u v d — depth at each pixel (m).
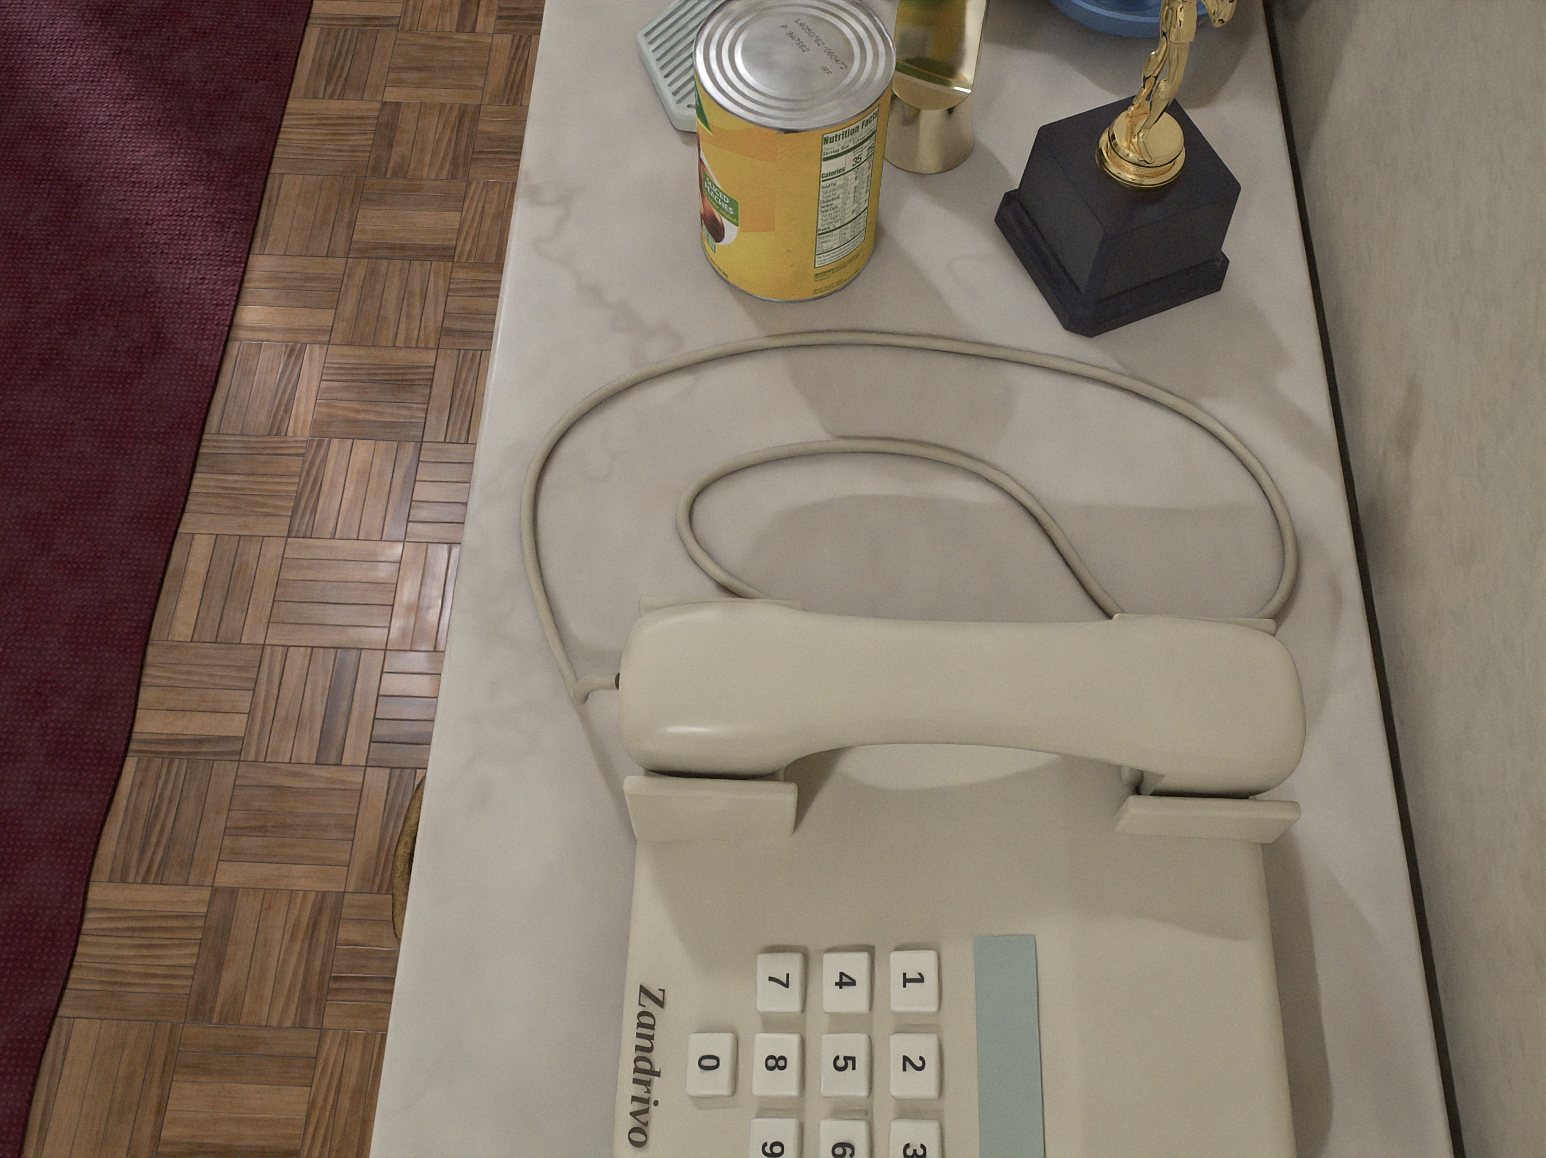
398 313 1.584
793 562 0.550
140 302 1.578
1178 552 0.555
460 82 1.741
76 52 1.746
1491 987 0.467
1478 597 0.487
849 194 0.557
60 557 1.433
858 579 0.548
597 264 0.614
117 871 1.297
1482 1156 0.468
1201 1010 0.419
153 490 1.470
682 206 0.629
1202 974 0.424
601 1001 0.475
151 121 1.697
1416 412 0.541
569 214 0.626
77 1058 1.223
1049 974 0.422
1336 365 0.622
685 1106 0.427
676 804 0.431
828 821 0.458
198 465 1.491
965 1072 0.415
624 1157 0.425
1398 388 0.558
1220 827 0.433
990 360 0.595
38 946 1.260
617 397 0.583
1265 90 0.667
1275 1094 0.410
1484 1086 0.469
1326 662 0.535
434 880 0.492
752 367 0.591
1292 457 0.576
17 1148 1.186
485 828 0.501
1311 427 0.582
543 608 0.534
